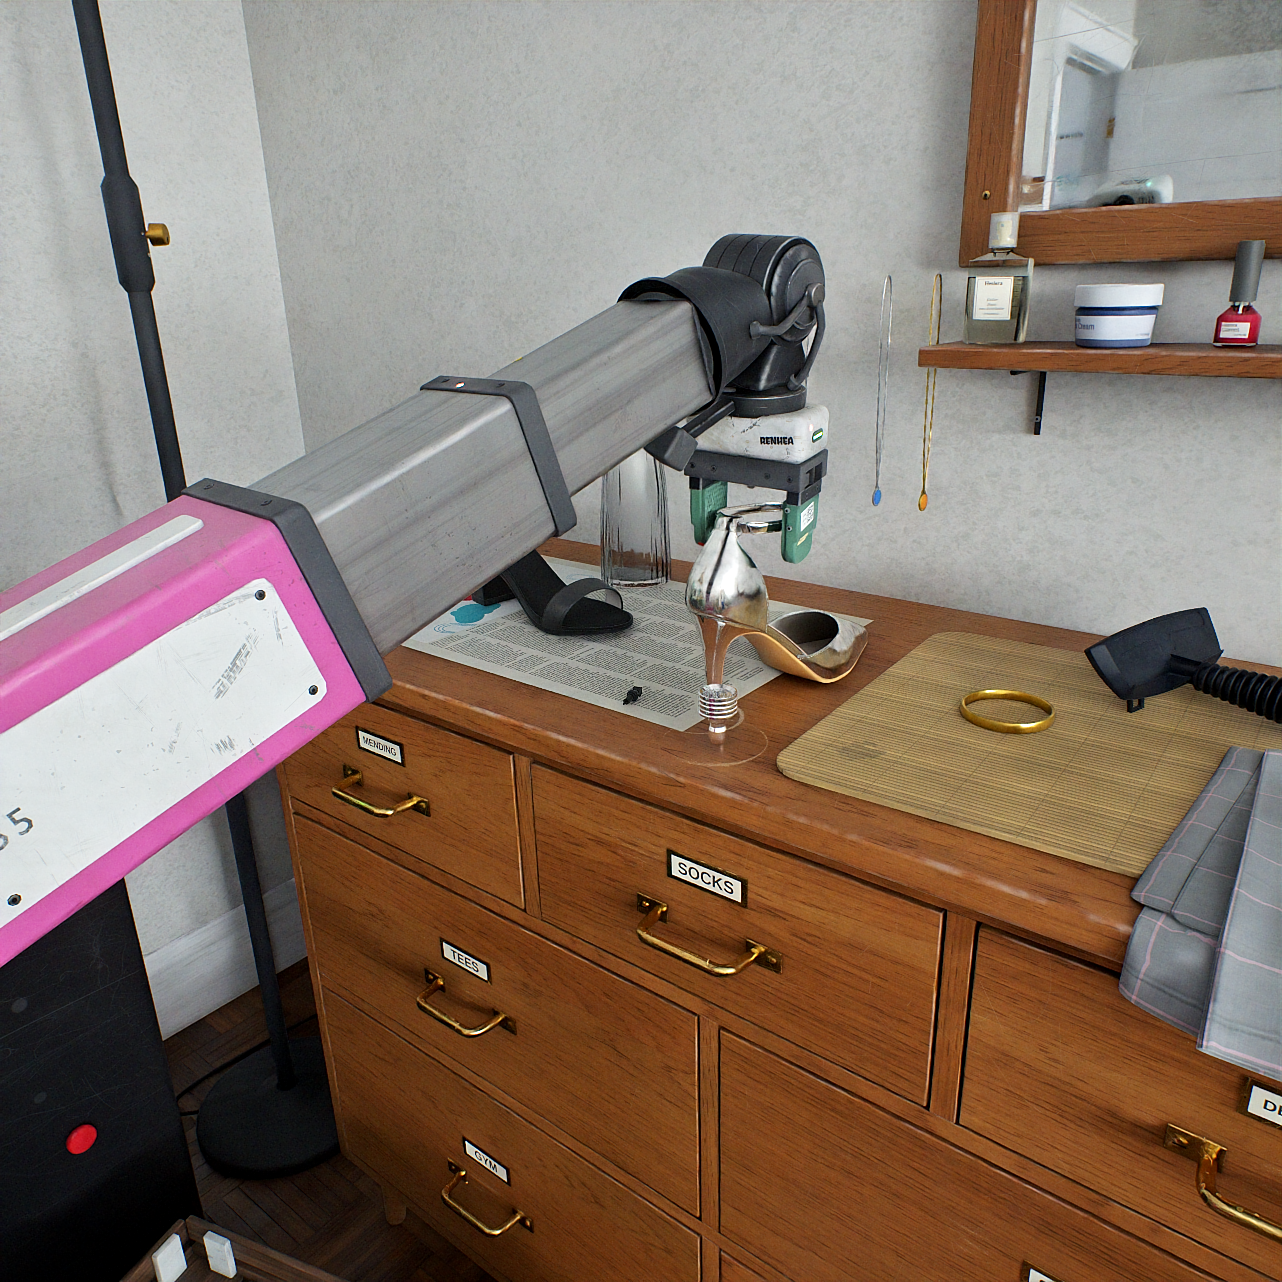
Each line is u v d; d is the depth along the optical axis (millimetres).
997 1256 669
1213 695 765
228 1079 1580
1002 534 1000
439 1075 1078
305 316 1604
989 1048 626
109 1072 1077
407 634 504
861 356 1039
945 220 949
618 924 818
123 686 400
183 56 1437
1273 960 492
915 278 982
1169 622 809
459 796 907
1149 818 625
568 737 768
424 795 942
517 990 938
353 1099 1232
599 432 578
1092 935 542
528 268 1286
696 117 1079
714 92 1058
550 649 950
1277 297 805
